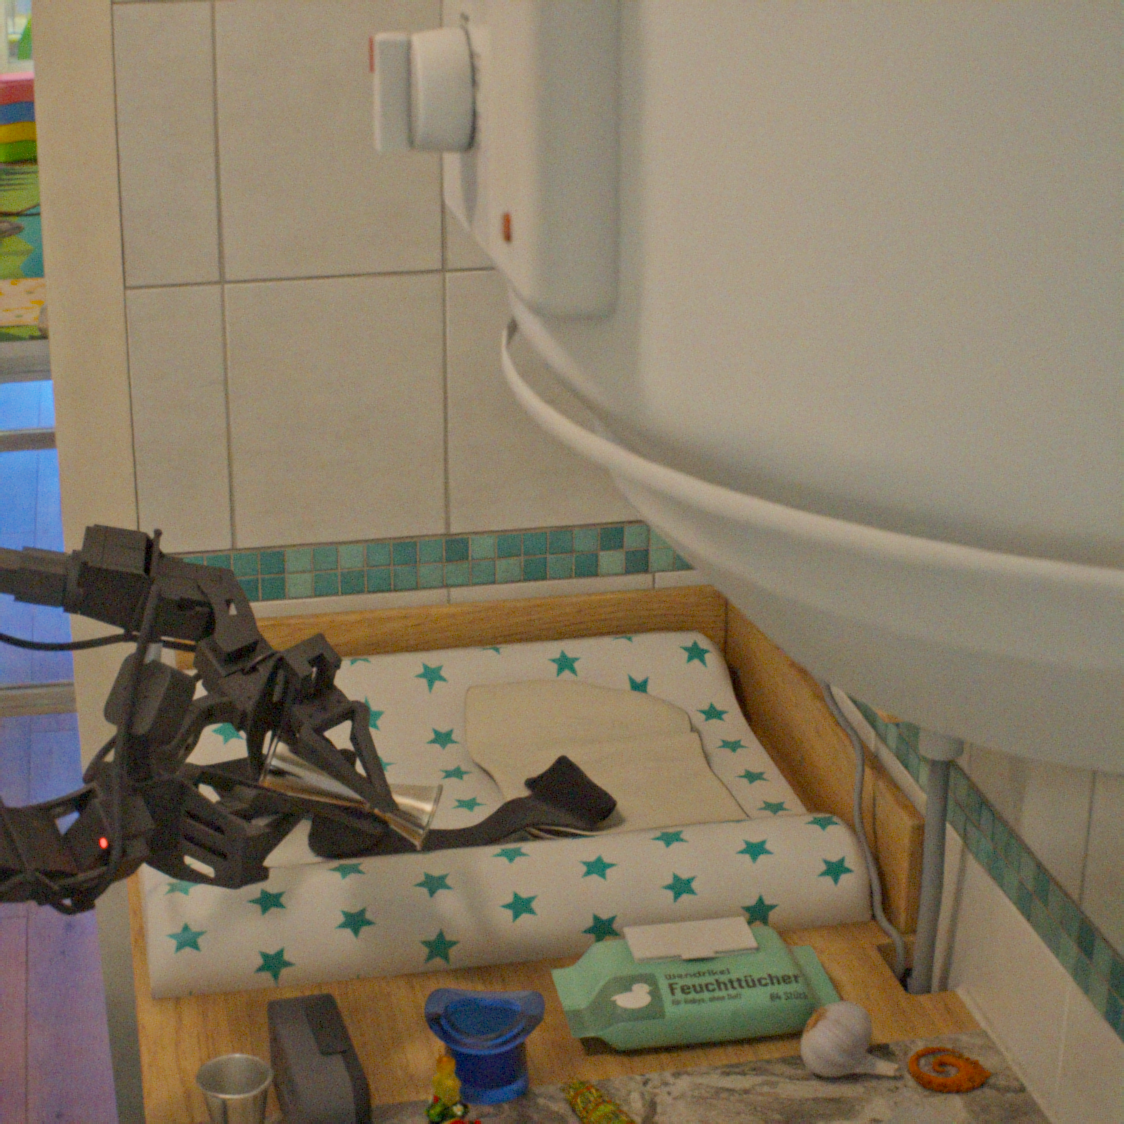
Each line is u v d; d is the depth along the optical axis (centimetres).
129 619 158.7
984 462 53.8
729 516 58.8
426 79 65.6
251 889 164.9
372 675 203.3
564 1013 162.8
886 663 63.0
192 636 160.4
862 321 54.5
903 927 173.3
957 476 54.4
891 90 52.2
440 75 65.6
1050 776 147.4
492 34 62.7
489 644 212.8
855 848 174.4
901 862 172.1
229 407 202.1
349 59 193.5
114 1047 222.1
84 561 154.4
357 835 181.5
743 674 213.0
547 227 59.7
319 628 208.5
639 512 68.9
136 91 190.4
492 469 209.4
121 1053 222.5
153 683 135.9
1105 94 49.8
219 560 206.6
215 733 197.8
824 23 52.8
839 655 65.0
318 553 208.5
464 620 211.4
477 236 67.4
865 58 52.4
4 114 967.2
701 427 59.1
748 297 56.6
